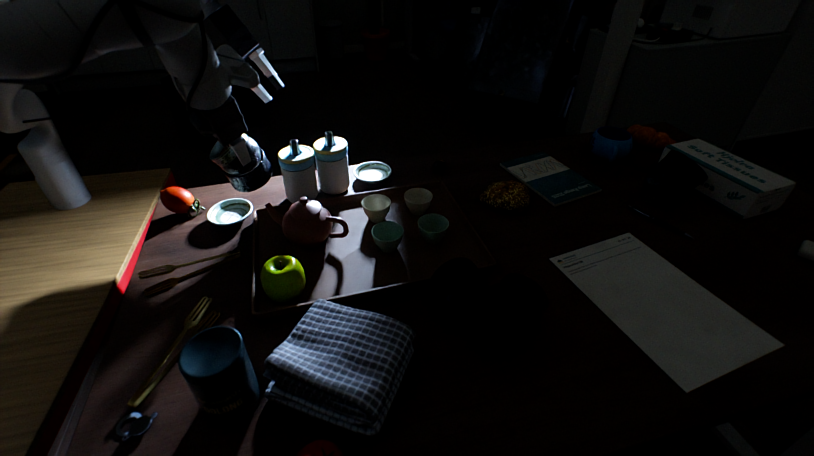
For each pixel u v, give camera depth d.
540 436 0.539
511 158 1.135
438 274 0.673
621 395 0.584
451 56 3.484
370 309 0.711
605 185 1.024
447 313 0.674
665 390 0.591
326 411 0.540
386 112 3.226
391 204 0.955
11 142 2.832
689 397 0.583
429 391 0.590
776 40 2.248
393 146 2.768
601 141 1.100
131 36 0.462
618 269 0.786
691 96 2.314
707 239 0.857
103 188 1.295
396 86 3.694
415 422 0.554
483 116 3.159
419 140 2.838
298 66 4.005
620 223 0.901
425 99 3.441
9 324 0.875
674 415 0.562
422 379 0.605
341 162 0.943
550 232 0.877
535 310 0.622
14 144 2.809
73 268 1.007
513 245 0.844
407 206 0.907
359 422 0.526
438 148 2.743
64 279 0.978
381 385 0.527
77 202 1.209
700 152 1.010
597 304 0.717
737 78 2.330
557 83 2.760
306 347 0.581
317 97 3.490
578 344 0.652
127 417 0.560
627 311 0.704
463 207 0.951
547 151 1.167
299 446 0.530
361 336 0.584
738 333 0.669
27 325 0.872
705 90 2.317
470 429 0.547
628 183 1.031
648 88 2.200
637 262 0.801
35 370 0.787
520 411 0.566
